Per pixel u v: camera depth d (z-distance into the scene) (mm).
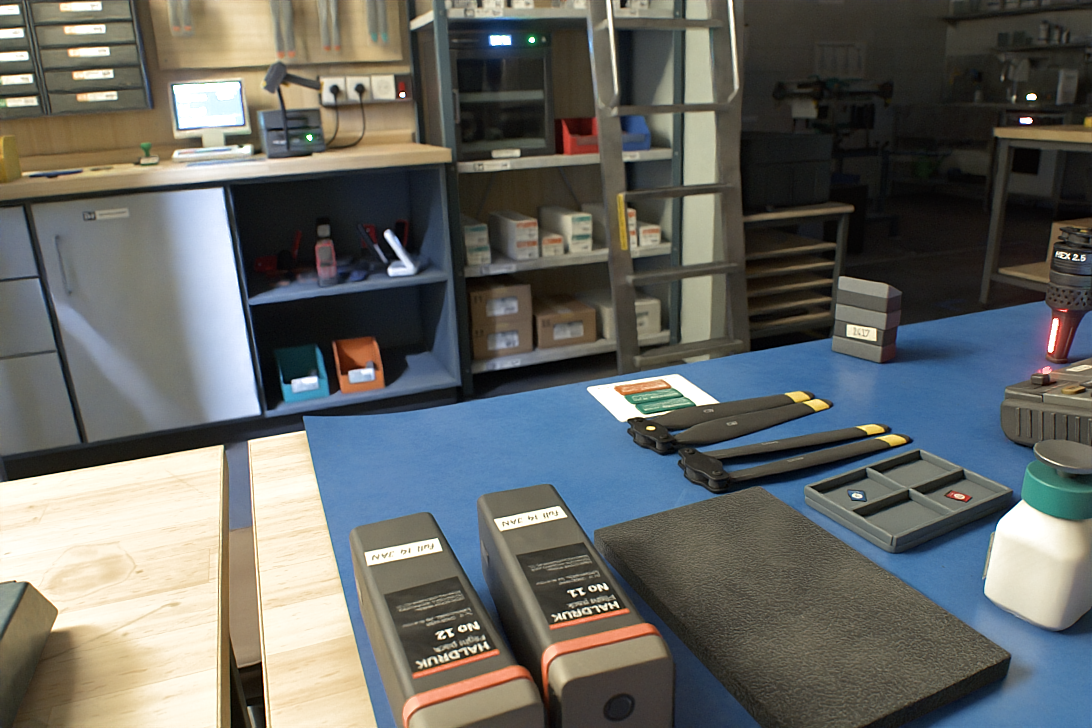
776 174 2929
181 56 2542
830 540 463
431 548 392
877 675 353
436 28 2416
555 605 342
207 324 2325
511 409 714
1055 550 376
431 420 697
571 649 309
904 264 4682
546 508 427
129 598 456
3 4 2234
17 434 2217
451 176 2574
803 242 3139
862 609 399
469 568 473
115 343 2244
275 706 369
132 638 420
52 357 2192
